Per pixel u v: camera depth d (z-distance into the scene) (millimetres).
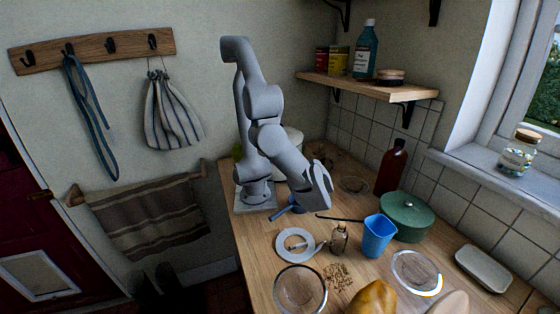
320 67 803
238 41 416
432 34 497
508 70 469
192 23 646
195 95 759
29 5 431
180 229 900
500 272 395
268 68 822
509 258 405
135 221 782
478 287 381
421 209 519
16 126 545
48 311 945
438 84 516
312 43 844
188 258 1133
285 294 401
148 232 840
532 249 358
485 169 456
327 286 414
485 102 523
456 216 526
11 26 430
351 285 413
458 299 328
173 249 1059
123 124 700
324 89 974
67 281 928
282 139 393
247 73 391
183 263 1136
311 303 384
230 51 442
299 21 780
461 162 488
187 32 652
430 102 544
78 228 793
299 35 807
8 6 406
